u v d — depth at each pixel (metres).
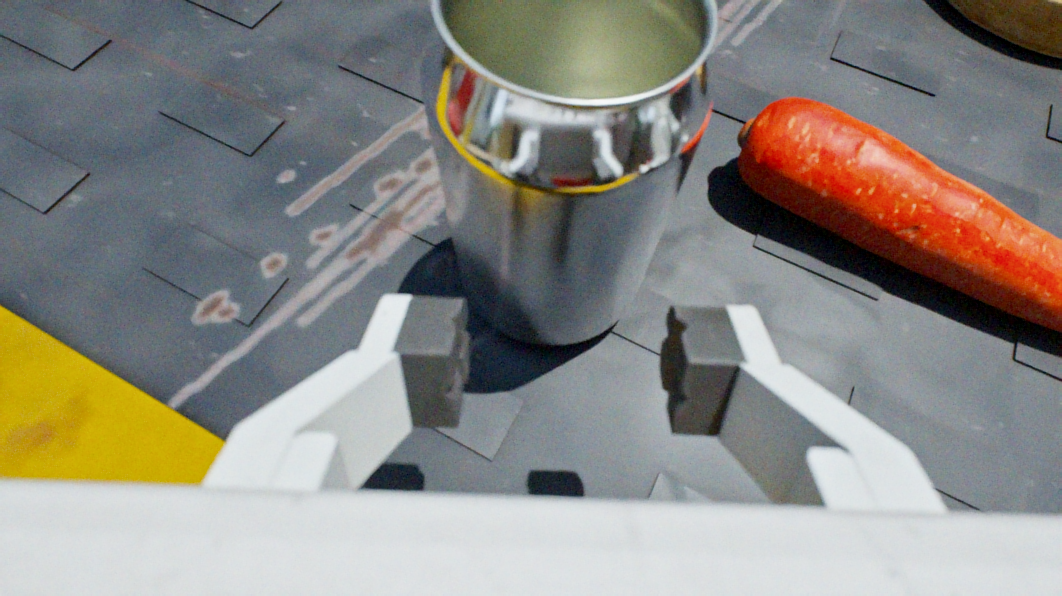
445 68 0.111
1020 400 0.199
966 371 0.203
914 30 0.283
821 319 0.210
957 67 0.272
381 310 0.097
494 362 0.199
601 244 0.133
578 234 0.127
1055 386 0.202
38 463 0.173
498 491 0.180
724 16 0.281
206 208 0.223
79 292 0.205
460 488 0.180
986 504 0.182
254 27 0.268
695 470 0.185
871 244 0.209
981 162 0.247
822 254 0.222
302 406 0.077
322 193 0.228
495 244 0.139
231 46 0.262
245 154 0.235
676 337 0.099
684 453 0.187
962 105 0.261
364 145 0.239
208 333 0.200
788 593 0.050
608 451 0.187
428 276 0.213
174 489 0.059
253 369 0.195
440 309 0.097
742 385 0.088
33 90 0.247
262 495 0.058
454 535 0.054
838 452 0.072
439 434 0.187
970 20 0.284
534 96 0.099
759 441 0.088
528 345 0.202
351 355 0.087
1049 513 0.183
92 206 0.222
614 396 0.195
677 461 0.186
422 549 0.053
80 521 0.055
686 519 0.057
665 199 0.131
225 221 0.221
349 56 0.260
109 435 0.177
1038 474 0.188
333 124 0.244
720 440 0.097
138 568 0.051
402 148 0.239
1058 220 0.234
